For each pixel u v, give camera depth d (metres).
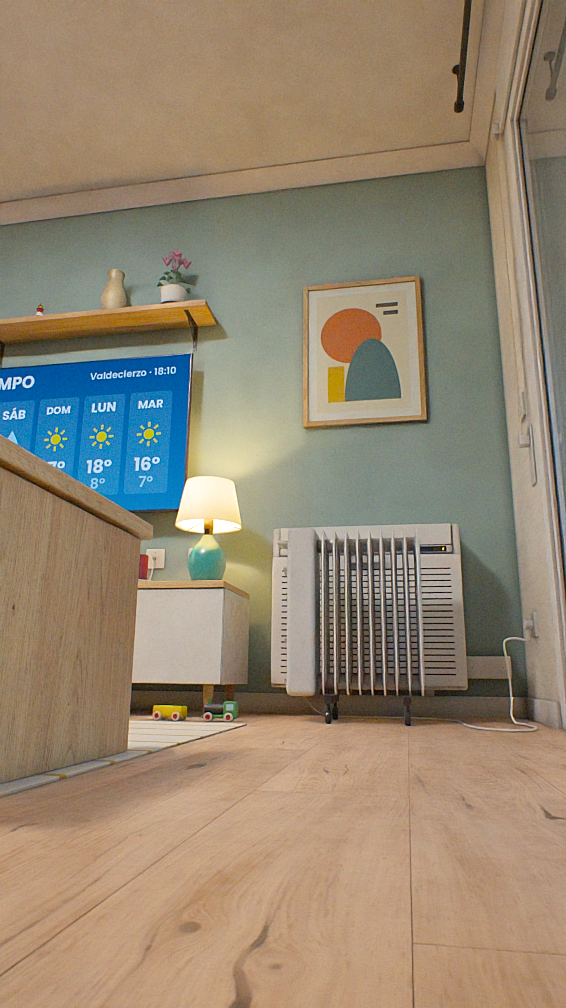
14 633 0.851
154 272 3.221
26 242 3.420
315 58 2.603
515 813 0.708
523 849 0.558
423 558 2.428
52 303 3.290
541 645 2.172
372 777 0.953
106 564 1.124
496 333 2.813
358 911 0.406
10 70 2.668
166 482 2.820
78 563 1.027
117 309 2.991
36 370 3.089
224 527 2.710
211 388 3.003
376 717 2.316
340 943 0.356
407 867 0.502
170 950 0.344
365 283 2.965
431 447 2.742
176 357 2.964
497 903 0.422
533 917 0.398
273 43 2.542
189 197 3.283
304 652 2.131
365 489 2.751
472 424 2.734
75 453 2.939
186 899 0.424
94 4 2.398
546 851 0.552
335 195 3.137
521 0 2.016
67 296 3.284
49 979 0.308
